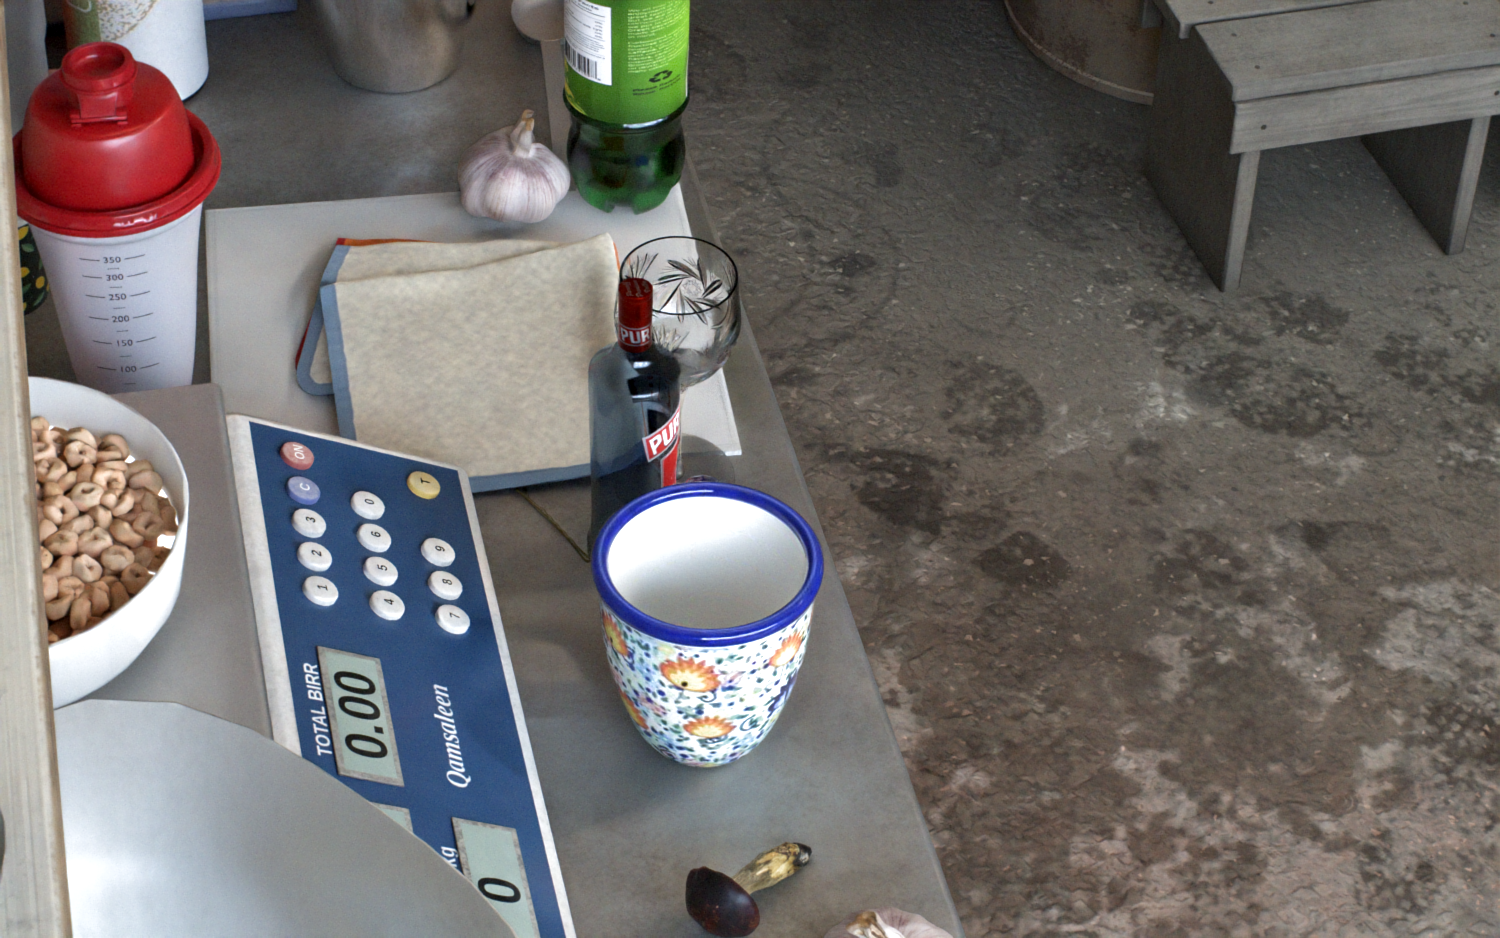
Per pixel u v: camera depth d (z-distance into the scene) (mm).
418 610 1309
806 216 3039
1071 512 2726
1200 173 2963
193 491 1285
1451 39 2864
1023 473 2763
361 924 945
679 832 1297
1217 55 2829
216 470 1296
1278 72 2812
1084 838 2438
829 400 2830
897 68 3238
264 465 1335
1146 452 2790
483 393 1484
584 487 1457
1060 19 3204
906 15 3314
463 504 1381
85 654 1158
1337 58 2833
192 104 1682
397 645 1284
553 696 1354
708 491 1307
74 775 961
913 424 2809
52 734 694
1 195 831
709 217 1621
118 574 1196
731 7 3315
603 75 1541
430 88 1699
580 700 1352
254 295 1553
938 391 2845
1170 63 2988
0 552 725
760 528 1311
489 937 911
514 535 1431
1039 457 2780
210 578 1247
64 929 642
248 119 1672
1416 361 2900
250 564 1283
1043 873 2410
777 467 1472
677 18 1533
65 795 959
